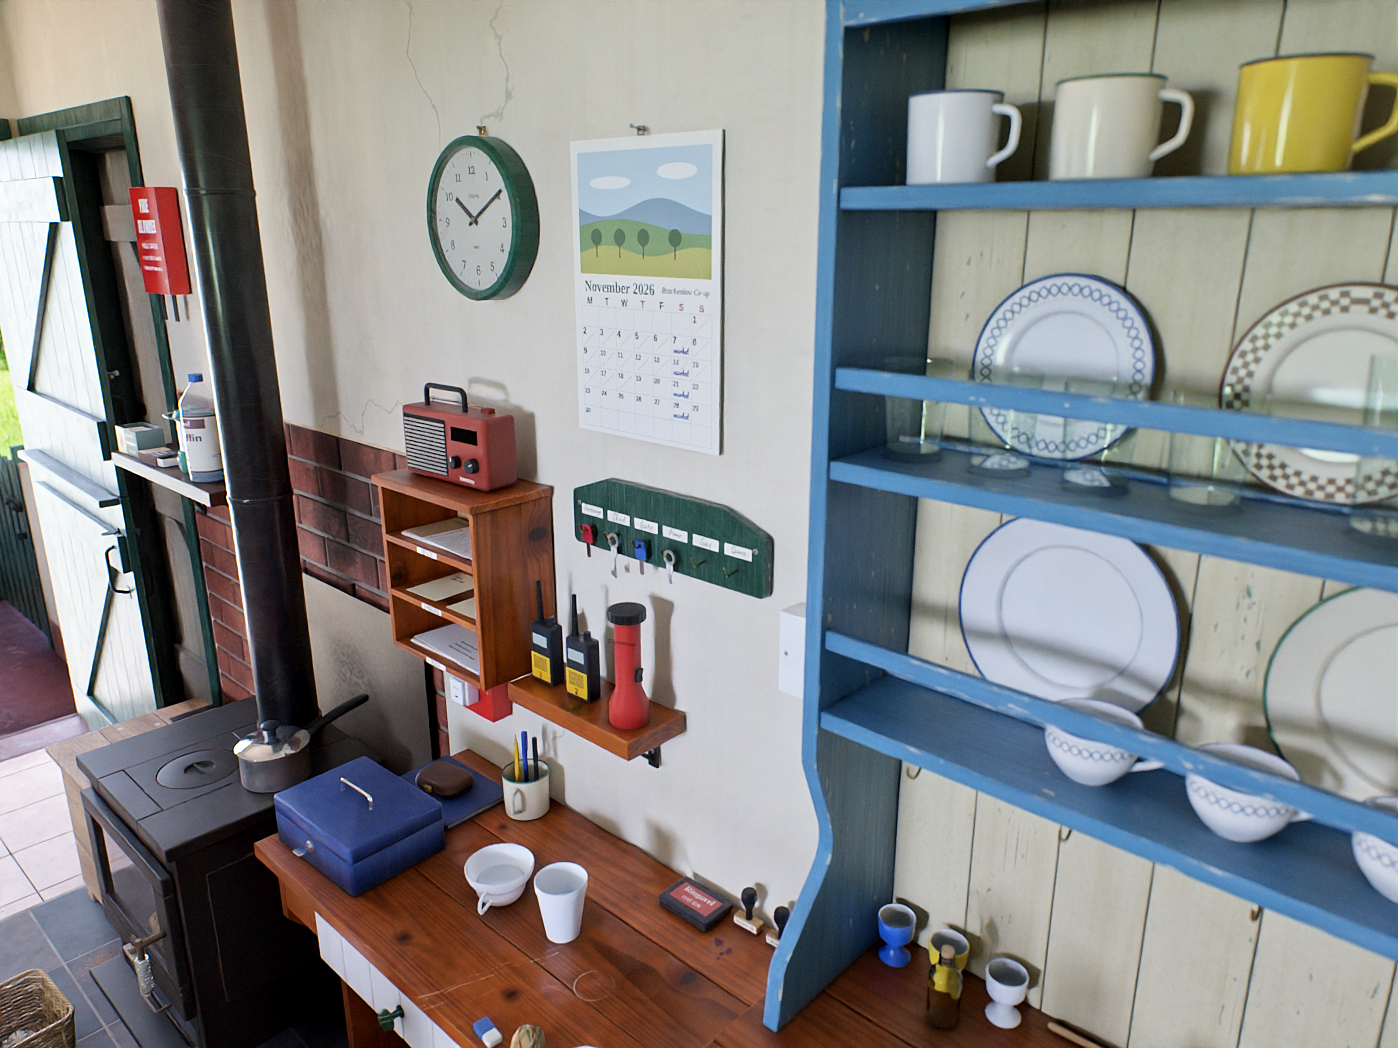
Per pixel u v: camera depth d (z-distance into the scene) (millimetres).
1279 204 752
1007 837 1202
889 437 1117
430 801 1720
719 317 1348
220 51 1810
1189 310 941
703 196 1323
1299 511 854
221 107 1828
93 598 3121
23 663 4264
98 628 3156
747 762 1511
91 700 3454
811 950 1213
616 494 1558
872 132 983
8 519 4440
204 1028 1966
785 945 1188
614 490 1559
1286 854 869
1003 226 1046
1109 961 1144
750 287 1314
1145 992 1121
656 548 1520
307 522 2378
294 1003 2106
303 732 2074
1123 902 1116
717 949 1497
